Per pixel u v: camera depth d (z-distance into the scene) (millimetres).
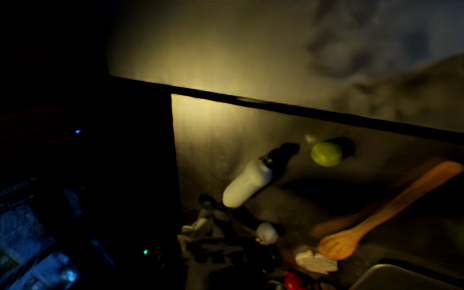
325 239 319
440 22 138
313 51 179
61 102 489
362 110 186
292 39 182
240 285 148
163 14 223
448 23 137
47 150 1239
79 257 1372
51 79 455
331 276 383
